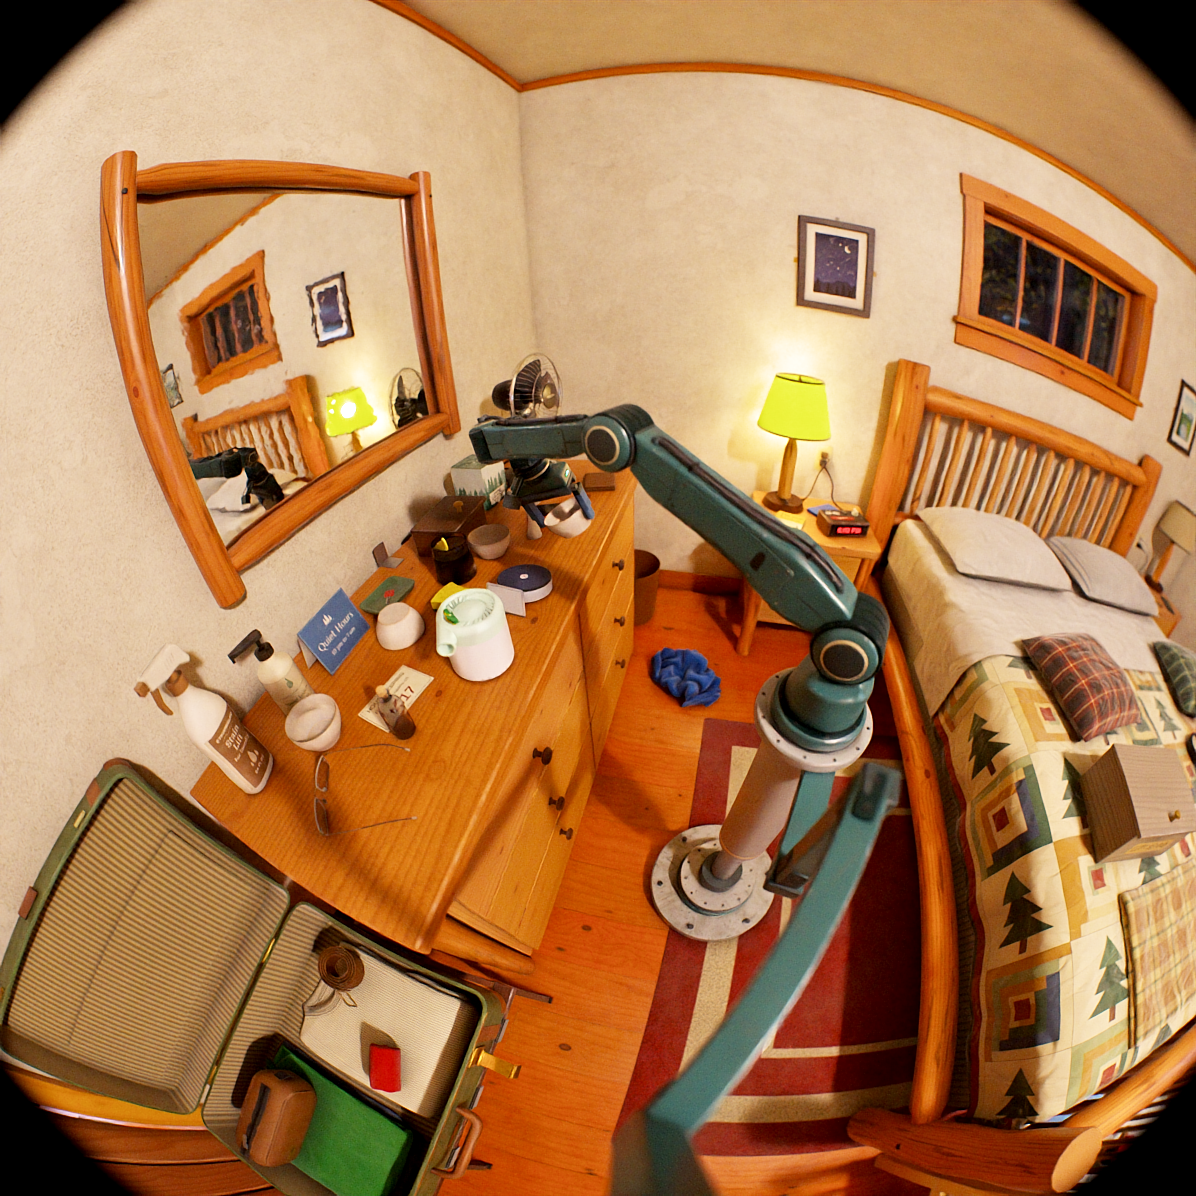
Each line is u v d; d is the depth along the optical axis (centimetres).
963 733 89.8
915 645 133.7
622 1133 9.9
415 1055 39.6
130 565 39.0
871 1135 30.7
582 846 124.7
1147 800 31.4
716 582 218.6
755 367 151.5
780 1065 62.2
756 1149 41.1
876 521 161.7
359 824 48.2
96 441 29.4
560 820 98.9
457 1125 30.6
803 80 67.1
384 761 56.6
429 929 38.6
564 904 109.1
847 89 63.7
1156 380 68.3
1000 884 54.1
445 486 124.8
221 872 46.9
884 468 149.1
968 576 119.8
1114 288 62.5
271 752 56.1
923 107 55.8
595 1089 62.6
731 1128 48.5
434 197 81.9
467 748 58.8
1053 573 103.8
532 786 75.9
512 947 77.1
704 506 46.4
